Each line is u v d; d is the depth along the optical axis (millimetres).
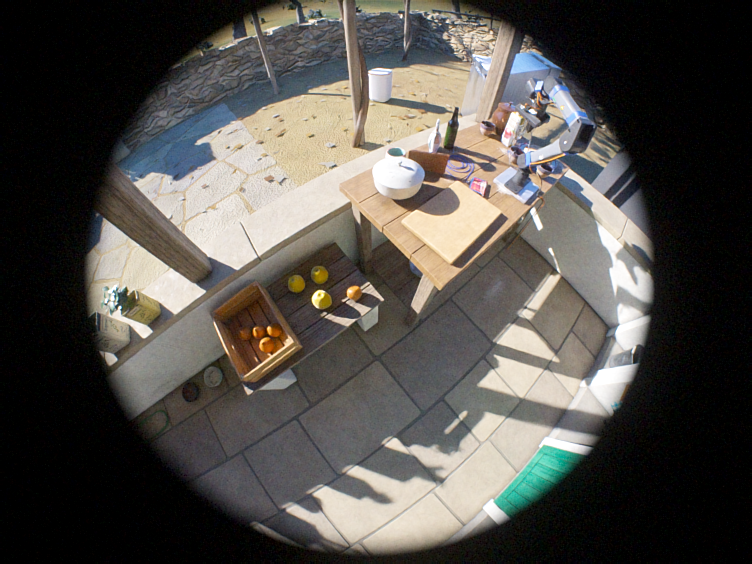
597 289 1298
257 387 886
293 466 1035
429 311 1468
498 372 1258
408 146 1328
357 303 1066
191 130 3037
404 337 1398
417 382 1261
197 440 1068
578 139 534
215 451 1046
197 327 994
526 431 1066
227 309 972
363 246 1282
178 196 2160
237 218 1916
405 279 1382
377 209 861
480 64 1793
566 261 1449
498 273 1581
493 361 1291
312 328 1013
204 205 2039
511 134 1018
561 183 1190
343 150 2337
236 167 2318
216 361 1324
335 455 1073
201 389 1230
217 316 928
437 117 2717
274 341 979
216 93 3460
